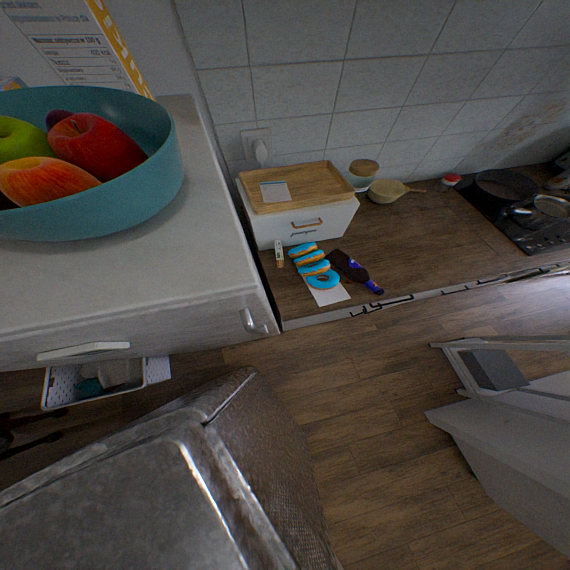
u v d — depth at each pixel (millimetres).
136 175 138
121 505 306
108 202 140
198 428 405
